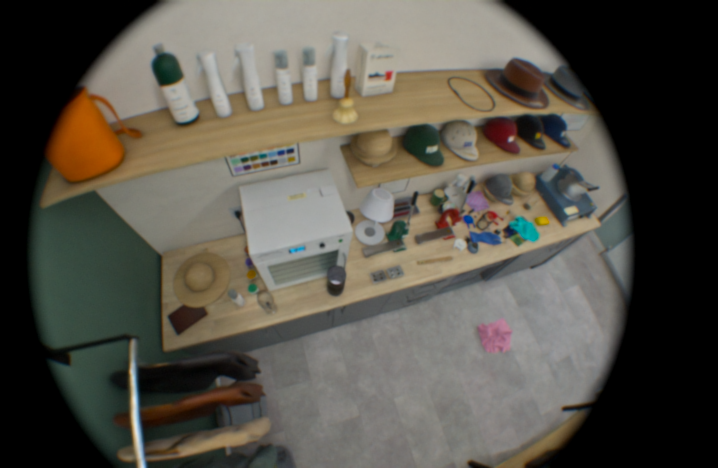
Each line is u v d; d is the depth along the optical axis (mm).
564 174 1917
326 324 1990
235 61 738
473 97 968
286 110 881
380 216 1403
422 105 920
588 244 2812
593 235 2823
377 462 1838
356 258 1621
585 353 2210
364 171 1216
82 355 801
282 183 1288
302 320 1695
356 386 2097
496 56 1057
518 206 1859
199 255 1515
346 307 1723
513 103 971
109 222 1156
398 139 1331
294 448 1873
